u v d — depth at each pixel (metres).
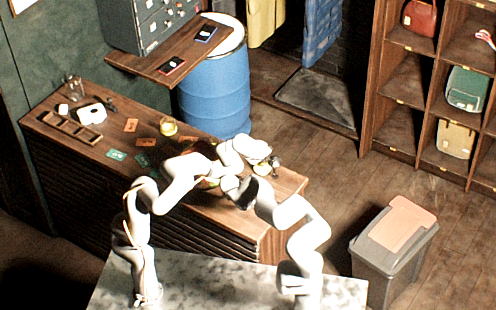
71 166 3.588
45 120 3.549
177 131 3.498
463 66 3.813
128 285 3.069
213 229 3.176
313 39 4.231
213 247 3.277
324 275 3.065
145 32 3.769
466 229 4.172
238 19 4.412
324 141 4.718
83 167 3.518
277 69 5.060
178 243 3.448
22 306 3.926
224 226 3.094
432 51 3.903
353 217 4.266
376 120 4.479
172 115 4.822
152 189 2.648
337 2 4.317
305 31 4.189
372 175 4.493
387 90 4.281
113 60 3.971
